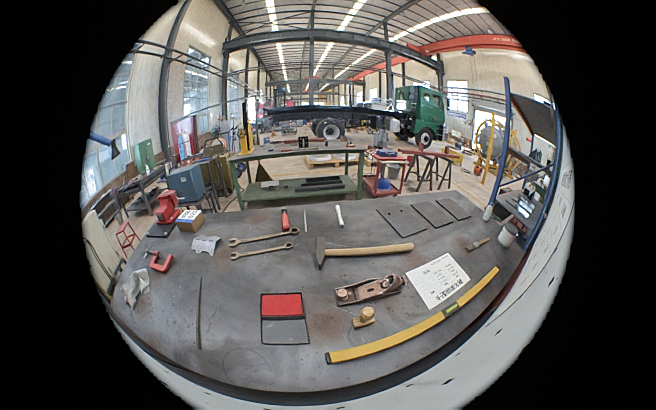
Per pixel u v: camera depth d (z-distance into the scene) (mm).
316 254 479
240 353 206
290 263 478
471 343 81
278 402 108
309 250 529
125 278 196
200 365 129
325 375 188
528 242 376
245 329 269
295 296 364
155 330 133
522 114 442
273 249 517
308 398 154
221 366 155
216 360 164
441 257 460
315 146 2175
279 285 404
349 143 2391
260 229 614
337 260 492
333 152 2054
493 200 726
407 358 200
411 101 6043
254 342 243
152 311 181
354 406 54
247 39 7686
